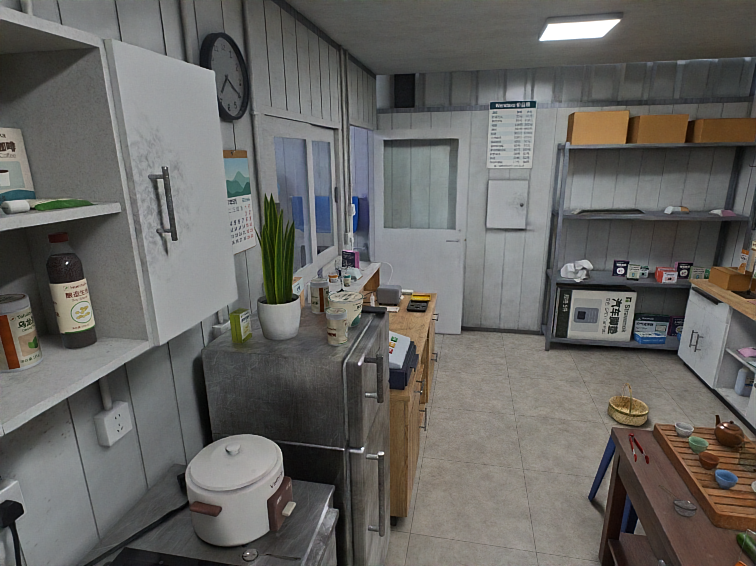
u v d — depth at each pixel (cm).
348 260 326.6
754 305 313.2
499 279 461.5
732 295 335.5
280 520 121.3
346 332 152.0
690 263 403.6
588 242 434.5
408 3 228.7
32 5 97.3
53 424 106.8
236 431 156.3
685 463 162.1
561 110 407.9
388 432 197.6
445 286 459.7
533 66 397.8
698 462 162.3
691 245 417.3
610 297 411.7
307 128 261.4
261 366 146.8
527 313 465.4
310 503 134.1
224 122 173.9
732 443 168.2
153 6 133.4
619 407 331.4
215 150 114.6
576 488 253.6
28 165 89.0
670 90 393.9
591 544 217.2
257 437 131.9
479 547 216.4
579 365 400.6
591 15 250.5
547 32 272.9
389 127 441.8
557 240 401.3
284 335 155.3
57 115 85.7
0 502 91.7
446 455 282.9
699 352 363.0
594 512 236.5
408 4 230.2
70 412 111.6
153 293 94.3
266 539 121.7
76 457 113.7
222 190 118.6
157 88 92.8
